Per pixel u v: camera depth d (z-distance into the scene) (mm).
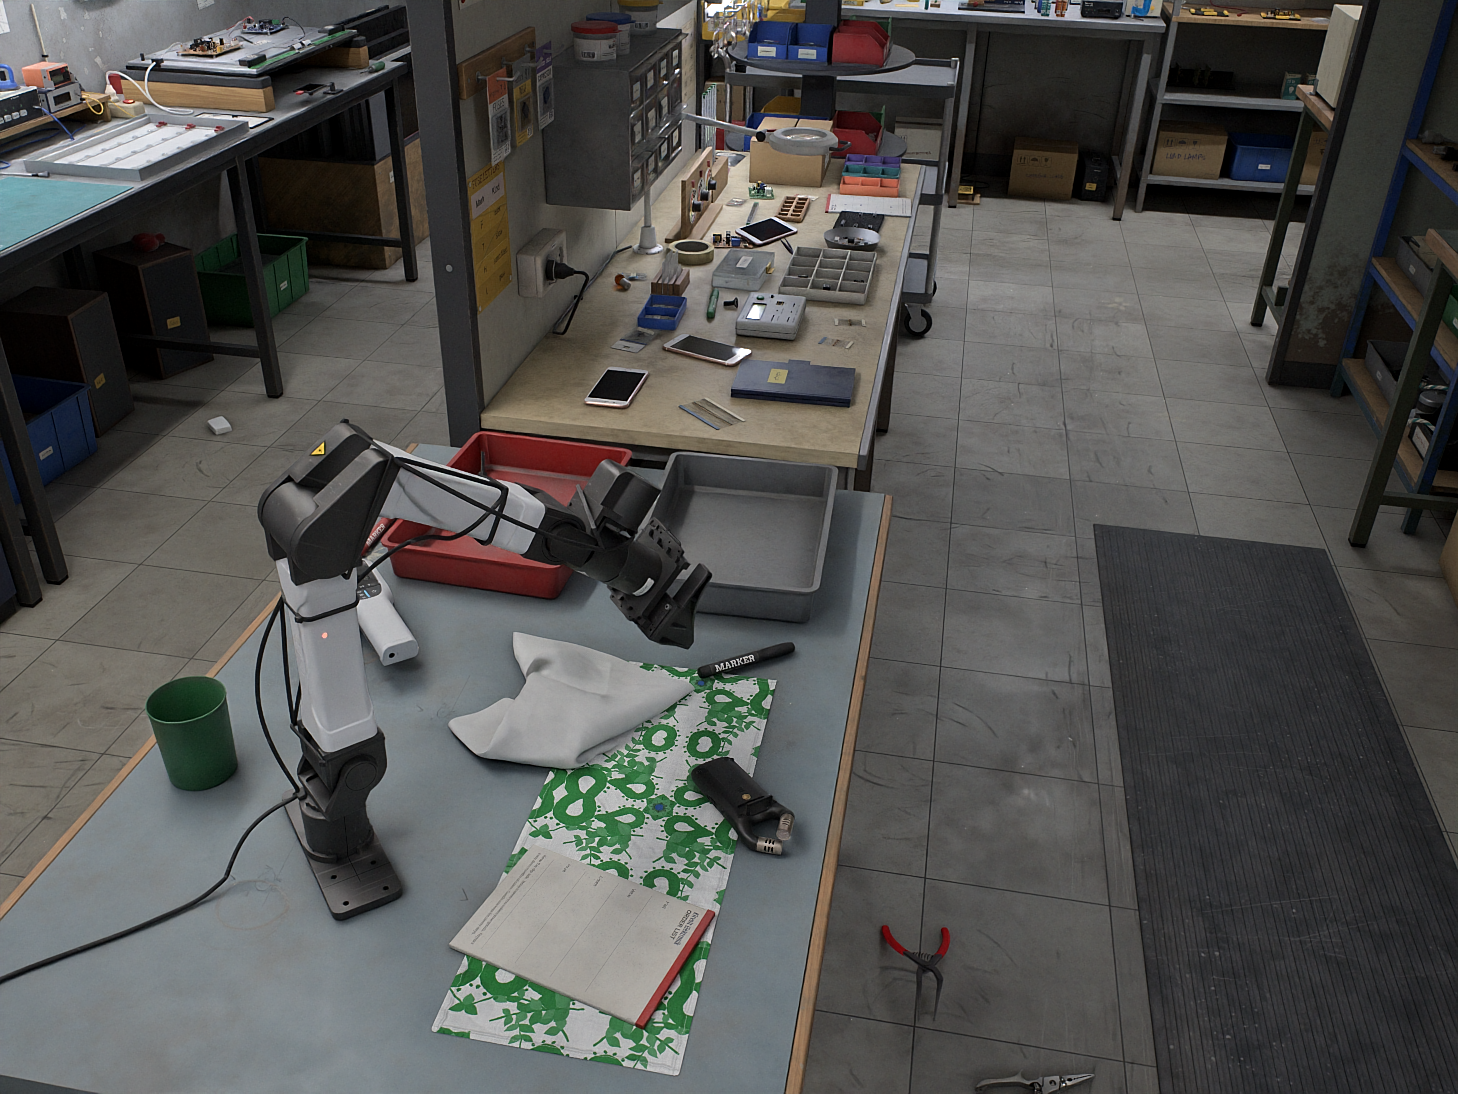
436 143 1900
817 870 1318
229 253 4738
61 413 3512
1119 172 5971
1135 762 2624
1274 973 2169
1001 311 4829
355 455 1162
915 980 2141
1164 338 4635
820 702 1555
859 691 1576
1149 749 2660
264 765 1434
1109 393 4208
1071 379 4299
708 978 1197
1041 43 6106
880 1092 1958
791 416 2149
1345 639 3023
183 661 2844
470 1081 1097
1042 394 4188
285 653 1227
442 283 2015
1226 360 4473
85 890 1270
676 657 1627
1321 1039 2057
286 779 1415
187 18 4429
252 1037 1129
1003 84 6230
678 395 2210
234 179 3661
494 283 2132
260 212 4911
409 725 1499
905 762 2613
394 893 1263
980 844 2418
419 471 1124
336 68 4464
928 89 4133
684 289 2647
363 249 5033
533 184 2274
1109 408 4108
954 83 4119
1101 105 6197
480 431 2143
